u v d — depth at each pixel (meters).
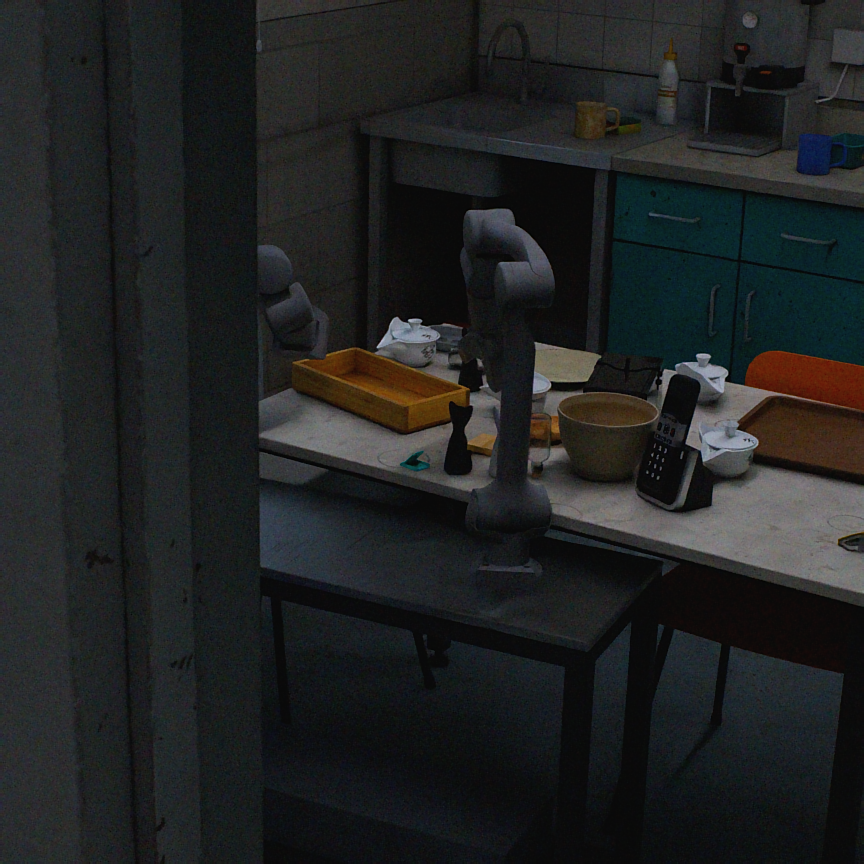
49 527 0.649
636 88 5.075
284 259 2.806
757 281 4.396
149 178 0.624
